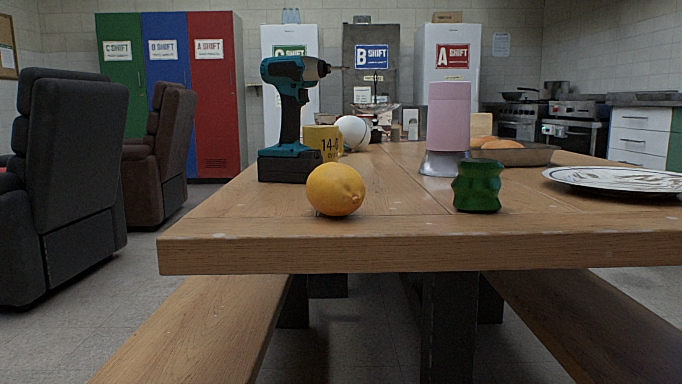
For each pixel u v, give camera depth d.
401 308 1.991
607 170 0.842
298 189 0.787
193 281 1.173
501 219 0.573
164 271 0.518
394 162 1.124
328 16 5.209
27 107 1.858
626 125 2.879
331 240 0.514
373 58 4.662
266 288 1.125
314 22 5.219
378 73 4.692
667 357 0.793
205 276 1.206
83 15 5.158
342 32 4.734
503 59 5.334
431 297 0.932
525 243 0.519
